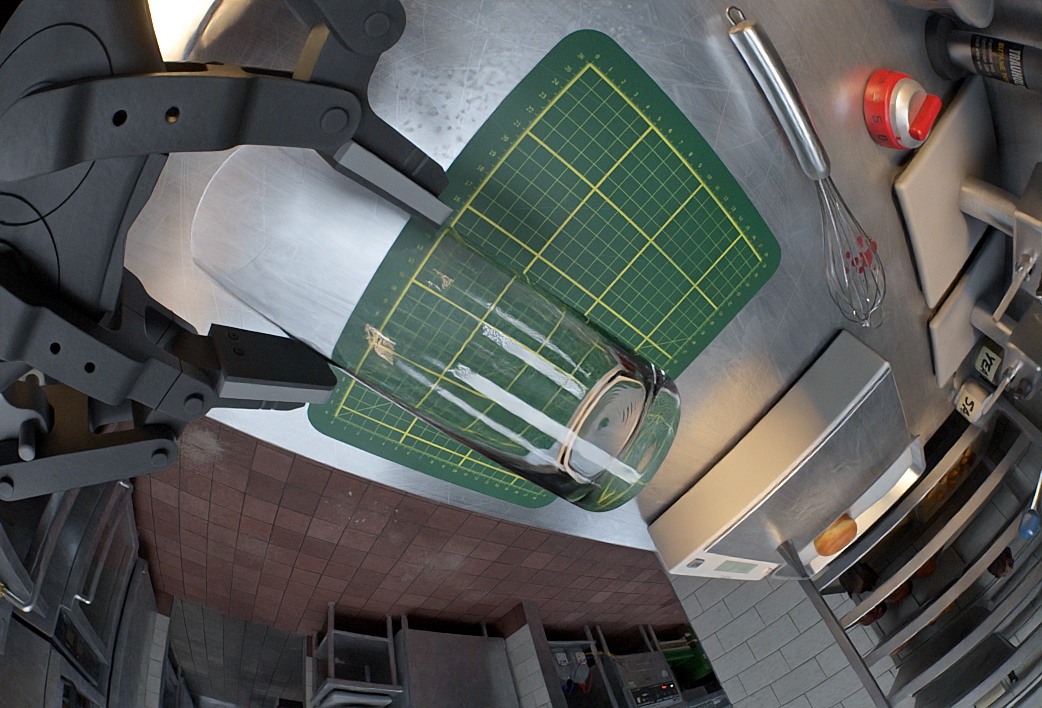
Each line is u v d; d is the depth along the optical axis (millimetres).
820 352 360
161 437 63
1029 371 299
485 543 1881
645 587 2789
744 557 430
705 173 220
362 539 1626
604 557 2299
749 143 216
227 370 74
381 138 68
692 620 1532
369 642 1883
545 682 1946
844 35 172
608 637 3319
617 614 2985
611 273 246
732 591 1464
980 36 123
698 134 204
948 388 559
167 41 75
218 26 88
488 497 339
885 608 865
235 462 1192
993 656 473
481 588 2142
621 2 148
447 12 132
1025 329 301
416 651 1862
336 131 55
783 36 171
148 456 61
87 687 374
